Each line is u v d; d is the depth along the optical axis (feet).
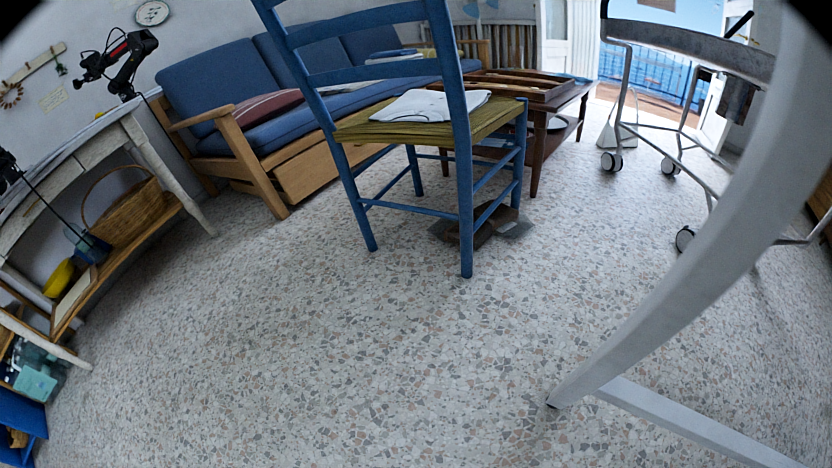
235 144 2.599
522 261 2.737
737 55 0.598
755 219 0.321
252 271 3.251
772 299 1.930
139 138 2.133
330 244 3.283
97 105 2.038
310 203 3.923
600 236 2.801
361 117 2.014
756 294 2.024
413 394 2.150
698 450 1.438
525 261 2.733
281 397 2.268
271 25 0.955
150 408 2.331
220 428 2.147
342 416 2.116
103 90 1.939
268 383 2.359
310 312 2.744
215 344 2.697
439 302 2.598
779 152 0.193
